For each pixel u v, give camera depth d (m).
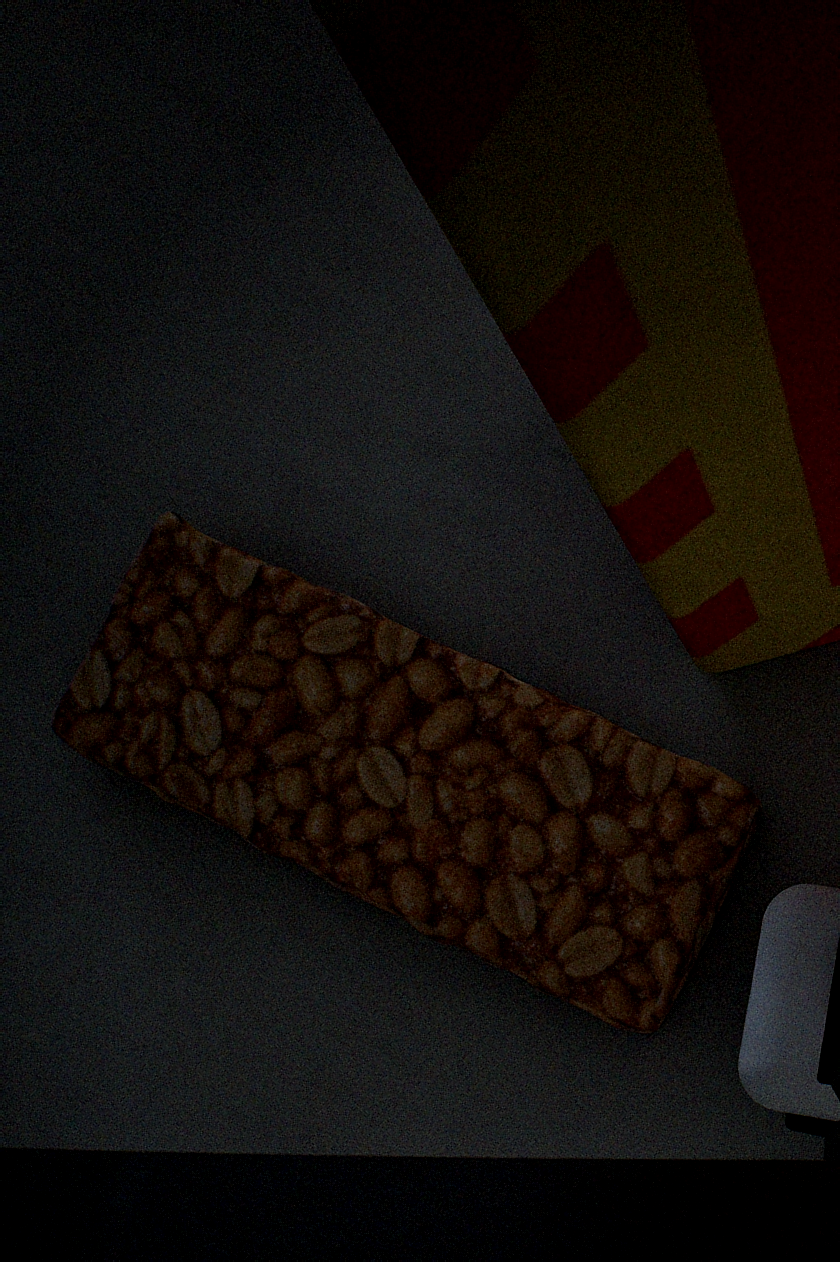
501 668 0.274
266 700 0.261
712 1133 0.257
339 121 0.296
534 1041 0.262
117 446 0.288
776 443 0.189
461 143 0.122
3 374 0.293
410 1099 0.262
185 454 0.286
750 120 0.129
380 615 0.264
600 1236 0.069
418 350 0.286
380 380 0.286
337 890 0.270
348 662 0.261
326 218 0.292
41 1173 0.067
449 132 0.121
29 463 0.289
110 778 0.277
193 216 0.295
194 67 0.301
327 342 0.288
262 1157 0.074
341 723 0.259
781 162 0.135
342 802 0.258
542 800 0.255
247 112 0.298
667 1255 0.068
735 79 0.123
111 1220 0.064
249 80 0.299
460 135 0.121
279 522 0.282
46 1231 0.063
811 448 0.193
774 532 0.215
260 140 0.297
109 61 0.303
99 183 0.298
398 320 0.287
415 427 0.283
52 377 0.292
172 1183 0.068
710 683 0.271
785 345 0.167
